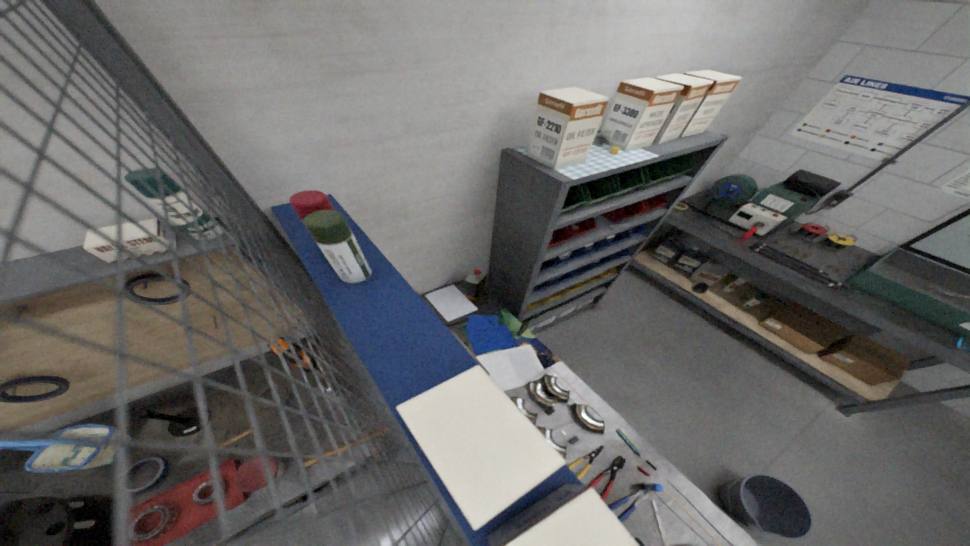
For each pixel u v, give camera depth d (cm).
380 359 54.2
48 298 74.8
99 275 65.6
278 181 84.0
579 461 110.4
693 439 195.9
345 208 101.1
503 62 88.6
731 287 255.8
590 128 96.3
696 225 220.1
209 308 100.5
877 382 202.8
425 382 51.5
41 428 111.2
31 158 58.4
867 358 202.7
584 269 193.6
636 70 116.1
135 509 97.1
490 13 77.1
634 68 114.9
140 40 53.8
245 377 129.0
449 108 91.6
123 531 9.9
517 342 145.6
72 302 78.2
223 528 13.5
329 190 93.4
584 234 150.5
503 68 90.0
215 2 54.6
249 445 111.2
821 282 182.9
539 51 91.3
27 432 8.8
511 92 97.5
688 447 192.5
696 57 126.7
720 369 231.7
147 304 17.6
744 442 195.8
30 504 90.4
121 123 60.6
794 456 191.1
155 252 70.5
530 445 36.1
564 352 237.1
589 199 120.7
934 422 209.3
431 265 150.7
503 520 39.1
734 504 159.9
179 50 56.9
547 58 94.4
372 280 67.5
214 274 91.7
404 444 82.3
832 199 207.8
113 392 108.7
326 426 33.9
